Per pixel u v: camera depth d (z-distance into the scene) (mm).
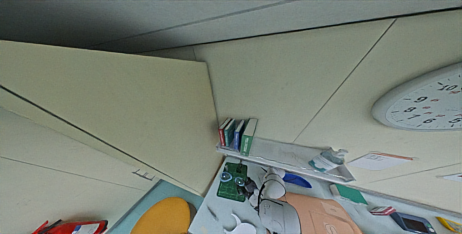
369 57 274
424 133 360
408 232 557
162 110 290
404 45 242
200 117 485
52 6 154
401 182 565
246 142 448
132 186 1125
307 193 745
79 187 758
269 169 626
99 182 857
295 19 219
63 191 694
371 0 164
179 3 156
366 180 651
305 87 377
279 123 543
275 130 591
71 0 143
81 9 163
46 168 614
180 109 353
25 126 529
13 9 158
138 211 1182
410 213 628
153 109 265
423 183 521
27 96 121
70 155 684
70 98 148
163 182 1487
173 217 853
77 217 787
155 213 881
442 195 538
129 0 146
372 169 562
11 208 547
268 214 274
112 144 205
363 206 666
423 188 545
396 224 586
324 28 263
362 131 427
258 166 965
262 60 359
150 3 154
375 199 699
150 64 233
